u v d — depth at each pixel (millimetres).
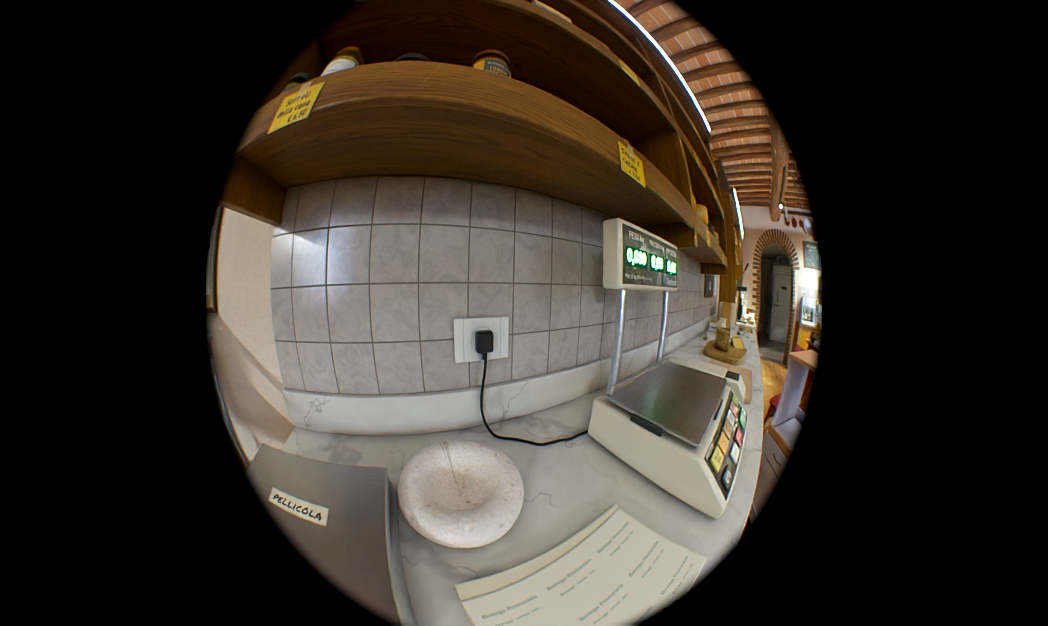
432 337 398
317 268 278
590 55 271
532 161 322
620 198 430
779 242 1426
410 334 378
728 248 1494
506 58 196
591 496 243
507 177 389
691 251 825
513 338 476
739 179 1667
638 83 297
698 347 891
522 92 181
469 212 407
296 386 255
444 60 299
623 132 549
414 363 385
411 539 149
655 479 222
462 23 194
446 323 408
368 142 206
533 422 465
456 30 211
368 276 332
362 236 318
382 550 89
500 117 185
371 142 209
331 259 292
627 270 349
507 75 200
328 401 287
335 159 210
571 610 58
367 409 330
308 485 107
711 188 638
